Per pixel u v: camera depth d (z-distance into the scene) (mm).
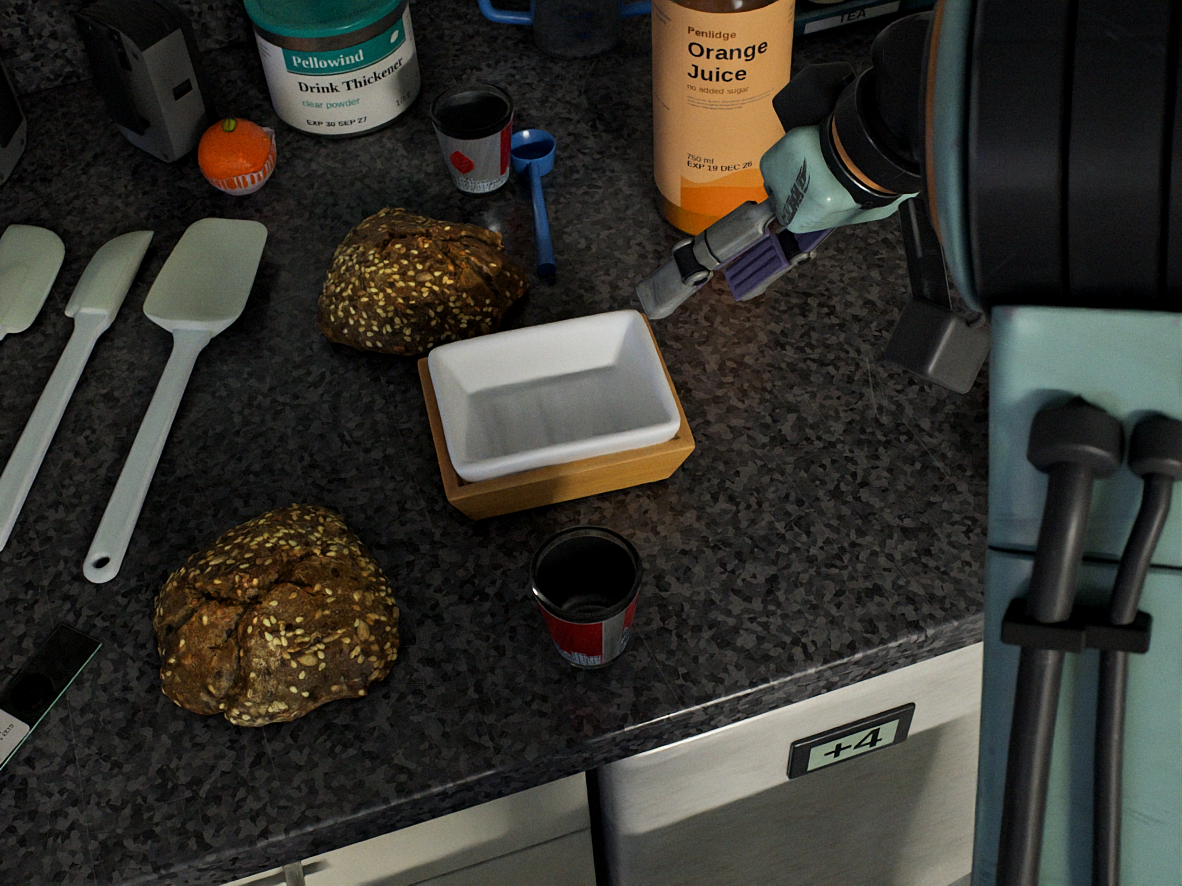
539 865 818
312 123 909
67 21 936
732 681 651
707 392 765
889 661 673
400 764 631
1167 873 209
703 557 696
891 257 826
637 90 937
